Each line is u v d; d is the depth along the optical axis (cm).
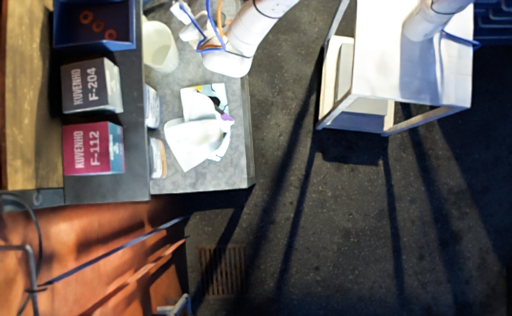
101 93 71.0
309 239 206.2
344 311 203.5
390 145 207.8
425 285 203.1
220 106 120.2
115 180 77.6
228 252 206.9
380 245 205.0
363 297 203.7
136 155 77.8
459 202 205.1
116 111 77.0
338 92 184.9
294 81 211.0
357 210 206.4
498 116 207.1
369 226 205.7
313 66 211.2
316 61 211.3
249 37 82.8
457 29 116.9
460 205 205.0
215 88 120.4
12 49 62.8
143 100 78.4
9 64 61.9
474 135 206.9
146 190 77.3
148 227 145.5
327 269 205.1
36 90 70.2
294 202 207.5
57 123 77.6
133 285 123.5
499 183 205.0
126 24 78.9
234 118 120.0
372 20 117.7
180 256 192.5
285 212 207.3
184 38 102.9
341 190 207.2
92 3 78.5
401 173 206.8
